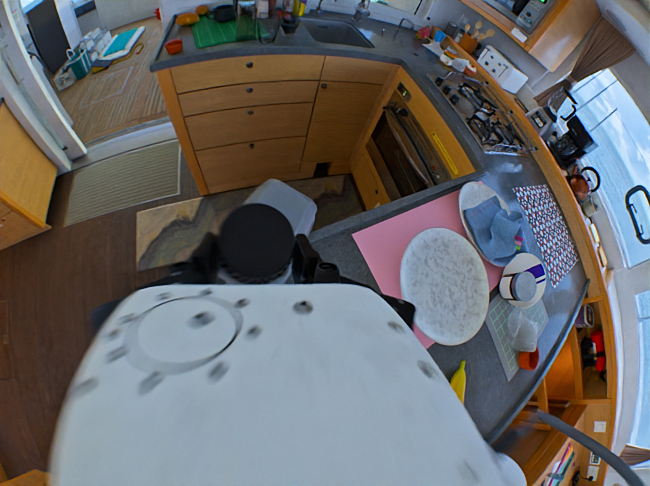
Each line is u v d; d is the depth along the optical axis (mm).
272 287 82
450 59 938
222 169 1234
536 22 517
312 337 57
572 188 761
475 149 707
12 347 614
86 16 1497
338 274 113
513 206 652
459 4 937
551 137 949
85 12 1383
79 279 1004
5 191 538
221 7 692
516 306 489
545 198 756
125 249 1158
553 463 457
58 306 894
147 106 1560
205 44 631
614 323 530
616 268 670
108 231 1160
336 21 938
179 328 52
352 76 896
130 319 51
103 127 1395
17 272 812
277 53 693
